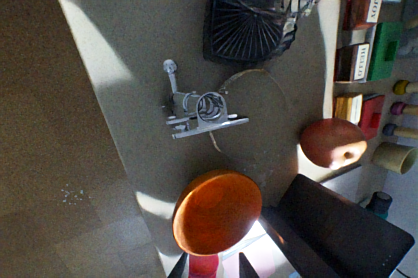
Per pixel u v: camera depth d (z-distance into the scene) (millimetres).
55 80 806
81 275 1164
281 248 191
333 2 225
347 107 263
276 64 221
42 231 987
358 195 425
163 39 165
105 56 153
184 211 214
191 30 172
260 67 214
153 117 184
